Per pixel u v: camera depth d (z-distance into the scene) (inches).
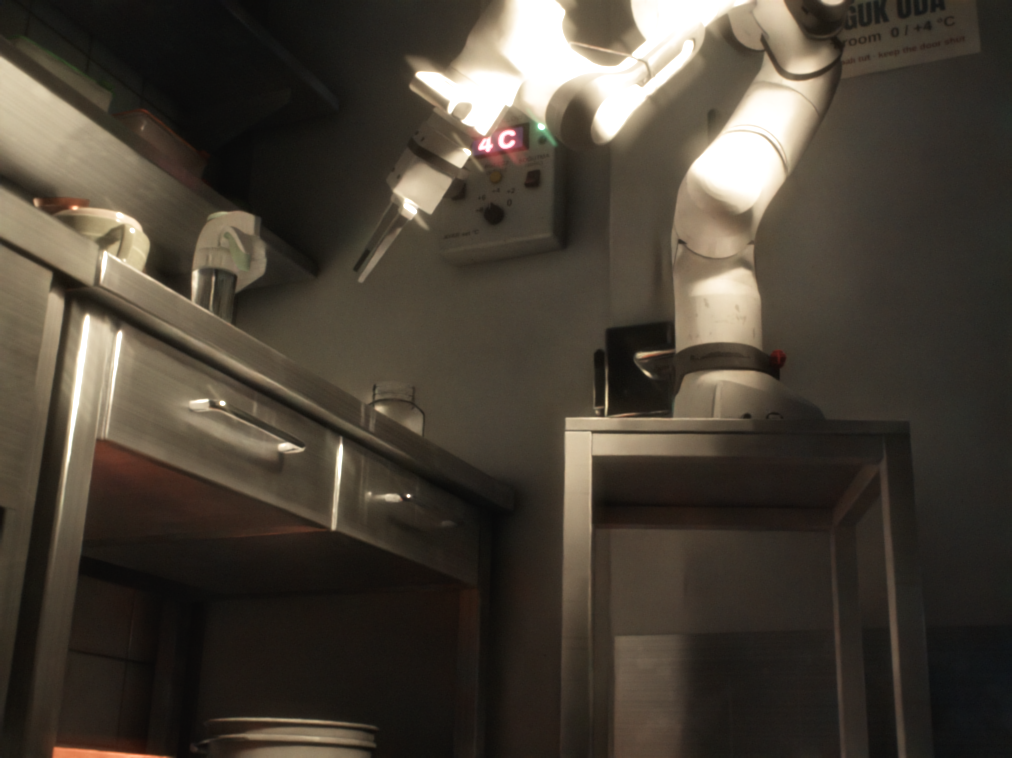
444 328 92.79
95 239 55.06
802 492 66.39
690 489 66.49
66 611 48.80
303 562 77.14
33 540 49.02
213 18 91.16
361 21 105.08
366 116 101.81
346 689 87.23
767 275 80.50
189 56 95.84
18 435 46.21
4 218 46.35
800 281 79.49
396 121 100.41
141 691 91.51
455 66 60.51
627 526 70.03
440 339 92.65
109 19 91.65
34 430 47.82
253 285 100.28
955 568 70.75
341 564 77.38
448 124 60.91
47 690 47.50
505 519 86.22
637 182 86.34
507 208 90.36
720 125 84.70
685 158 85.40
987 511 70.96
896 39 81.75
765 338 79.29
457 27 100.76
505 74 60.18
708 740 73.31
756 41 70.73
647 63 62.22
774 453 56.22
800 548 74.53
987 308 74.32
